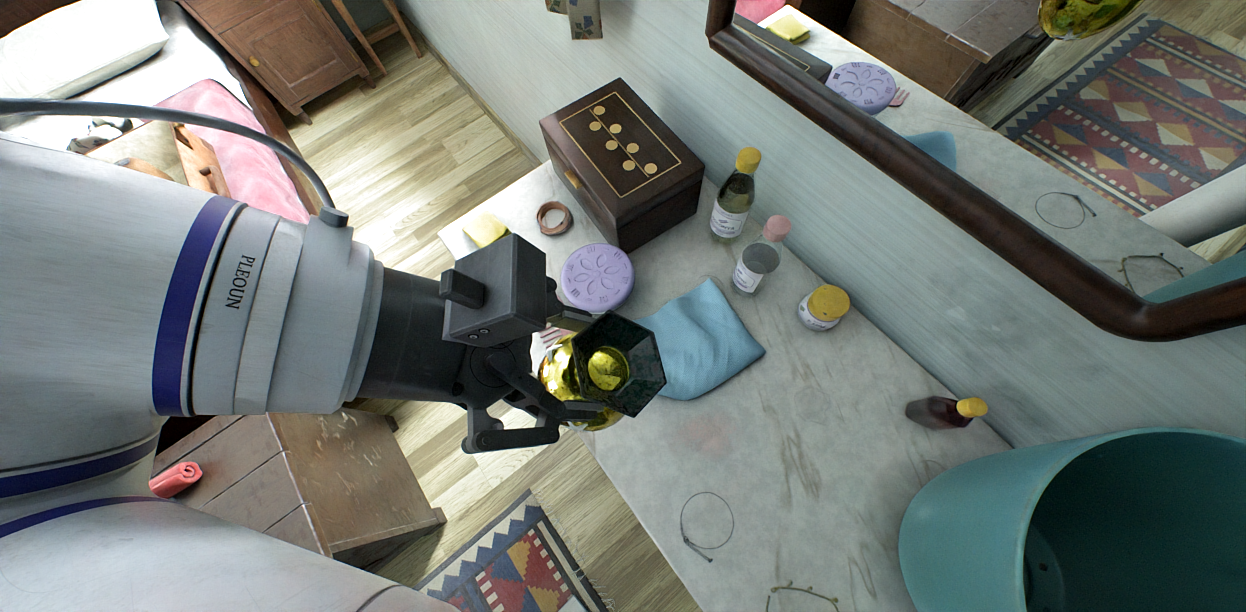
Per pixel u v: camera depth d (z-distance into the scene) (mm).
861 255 544
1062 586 454
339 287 166
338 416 1118
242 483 831
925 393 547
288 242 160
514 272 160
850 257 563
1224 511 340
